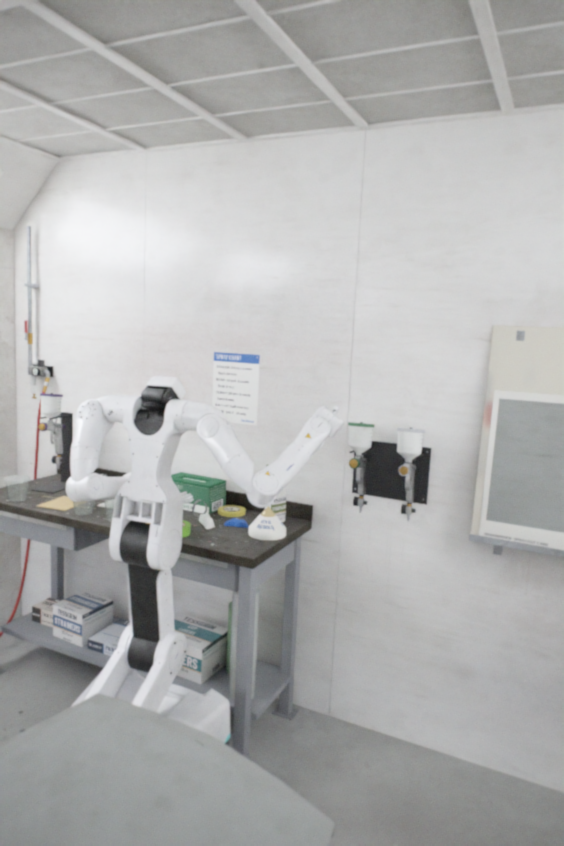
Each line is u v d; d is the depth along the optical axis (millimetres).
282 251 2613
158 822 866
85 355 3148
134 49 1827
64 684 2905
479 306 2293
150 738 1041
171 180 2812
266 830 915
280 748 2527
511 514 2245
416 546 2500
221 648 2730
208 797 936
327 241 2522
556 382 2183
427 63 1828
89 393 3164
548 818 2220
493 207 2235
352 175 2447
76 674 2992
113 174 2948
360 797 2279
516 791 2347
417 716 2578
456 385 2361
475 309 2300
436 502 2444
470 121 2237
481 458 2293
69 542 2635
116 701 1153
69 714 1102
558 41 1660
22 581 3220
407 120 2298
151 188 2864
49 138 2747
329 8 1548
